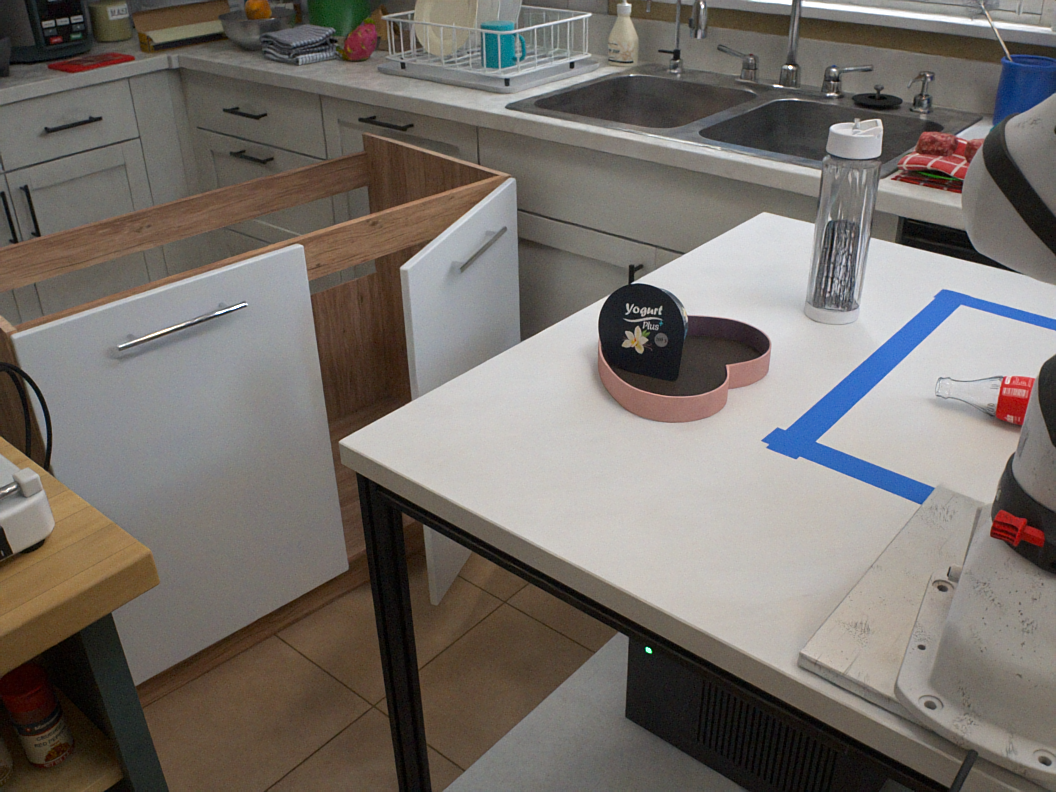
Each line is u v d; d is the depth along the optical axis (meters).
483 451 1.018
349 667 1.937
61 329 1.445
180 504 1.700
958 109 2.027
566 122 1.968
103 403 1.534
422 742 1.271
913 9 2.079
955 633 0.671
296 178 2.209
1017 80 1.814
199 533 1.749
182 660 1.822
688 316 1.220
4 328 1.420
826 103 2.066
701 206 1.834
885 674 0.719
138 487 1.630
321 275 1.762
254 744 1.772
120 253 1.984
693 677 1.378
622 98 2.350
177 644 1.801
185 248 2.994
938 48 2.029
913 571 0.818
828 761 1.267
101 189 2.731
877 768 0.731
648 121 2.369
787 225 1.575
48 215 2.636
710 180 1.799
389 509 1.085
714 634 0.780
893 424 1.047
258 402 1.740
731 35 2.301
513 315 2.103
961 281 1.372
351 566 2.104
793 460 0.992
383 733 1.792
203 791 1.683
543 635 2.006
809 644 0.748
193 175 2.936
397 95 2.220
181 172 2.902
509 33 2.149
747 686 0.797
